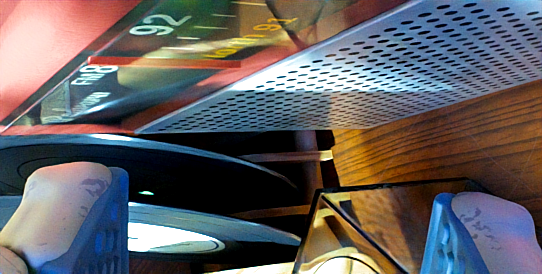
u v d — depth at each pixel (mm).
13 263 78
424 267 107
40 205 92
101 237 89
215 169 330
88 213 91
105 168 101
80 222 89
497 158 295
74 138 298
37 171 99
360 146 365
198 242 369
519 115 285
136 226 337
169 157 316
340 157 378
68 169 99
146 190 382
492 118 296
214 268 492
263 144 438
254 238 346
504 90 291
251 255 402
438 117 321
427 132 327
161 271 479
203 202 401
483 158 301
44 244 82
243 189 365
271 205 397
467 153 308
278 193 368
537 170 278
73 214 89
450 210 100
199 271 510
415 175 334
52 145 311
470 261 89
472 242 93
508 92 289
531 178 281
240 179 345
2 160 344
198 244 376
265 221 383
